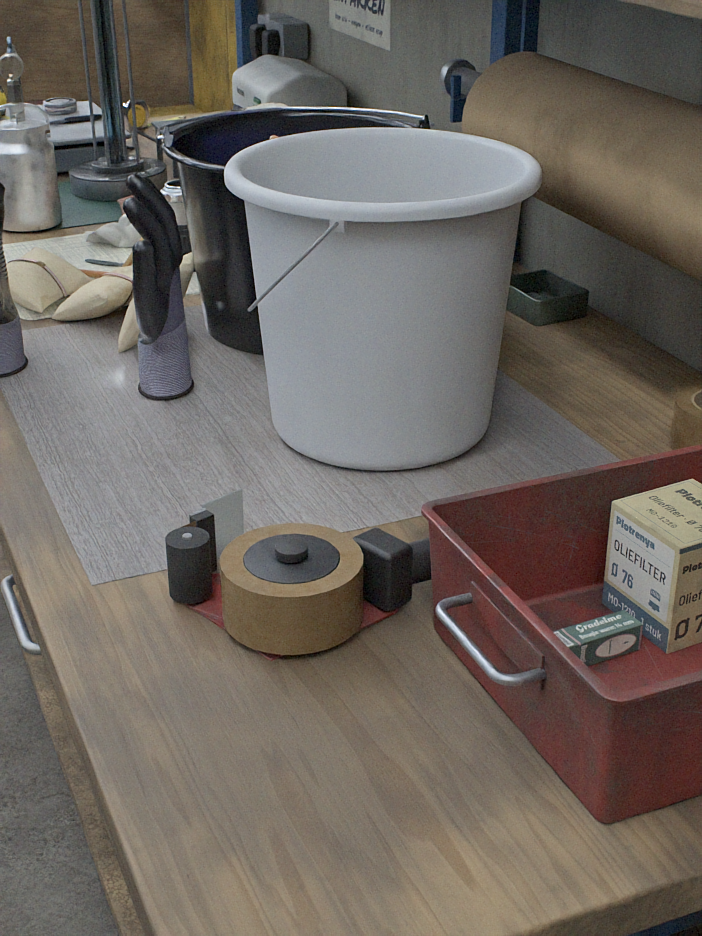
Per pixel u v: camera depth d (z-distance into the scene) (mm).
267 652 1007
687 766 849
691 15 980
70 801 2195
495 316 1255
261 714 951
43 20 4596
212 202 1476
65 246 1926
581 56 1630
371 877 808
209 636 1039
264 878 808
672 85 1474
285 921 777
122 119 2188
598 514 1068
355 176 1385
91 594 1094
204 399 1443
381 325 1193
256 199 1168
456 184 1364
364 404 1238
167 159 2389
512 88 1439
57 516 1212
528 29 1623
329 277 1179
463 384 1257
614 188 1258
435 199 1383
